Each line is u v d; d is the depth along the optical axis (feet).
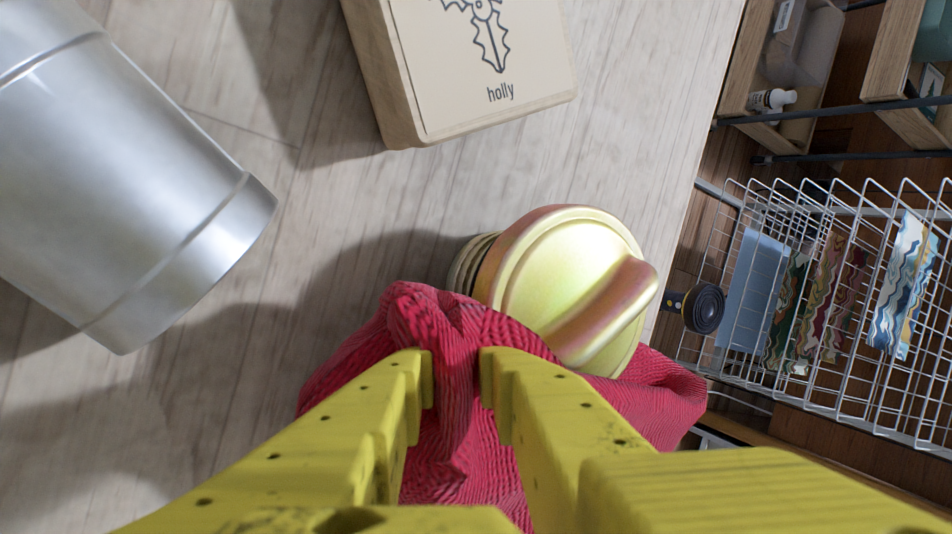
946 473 3.867
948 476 3.854
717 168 5.129
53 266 0.253
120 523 0.387
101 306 0.267
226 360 0.408
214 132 0.381
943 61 4.144
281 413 0.436
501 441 0.295
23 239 0.244
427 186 0.474
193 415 0.402
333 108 0.422
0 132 0.226
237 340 0.410
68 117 0.239
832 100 5.137
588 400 0.247
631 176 0.603
